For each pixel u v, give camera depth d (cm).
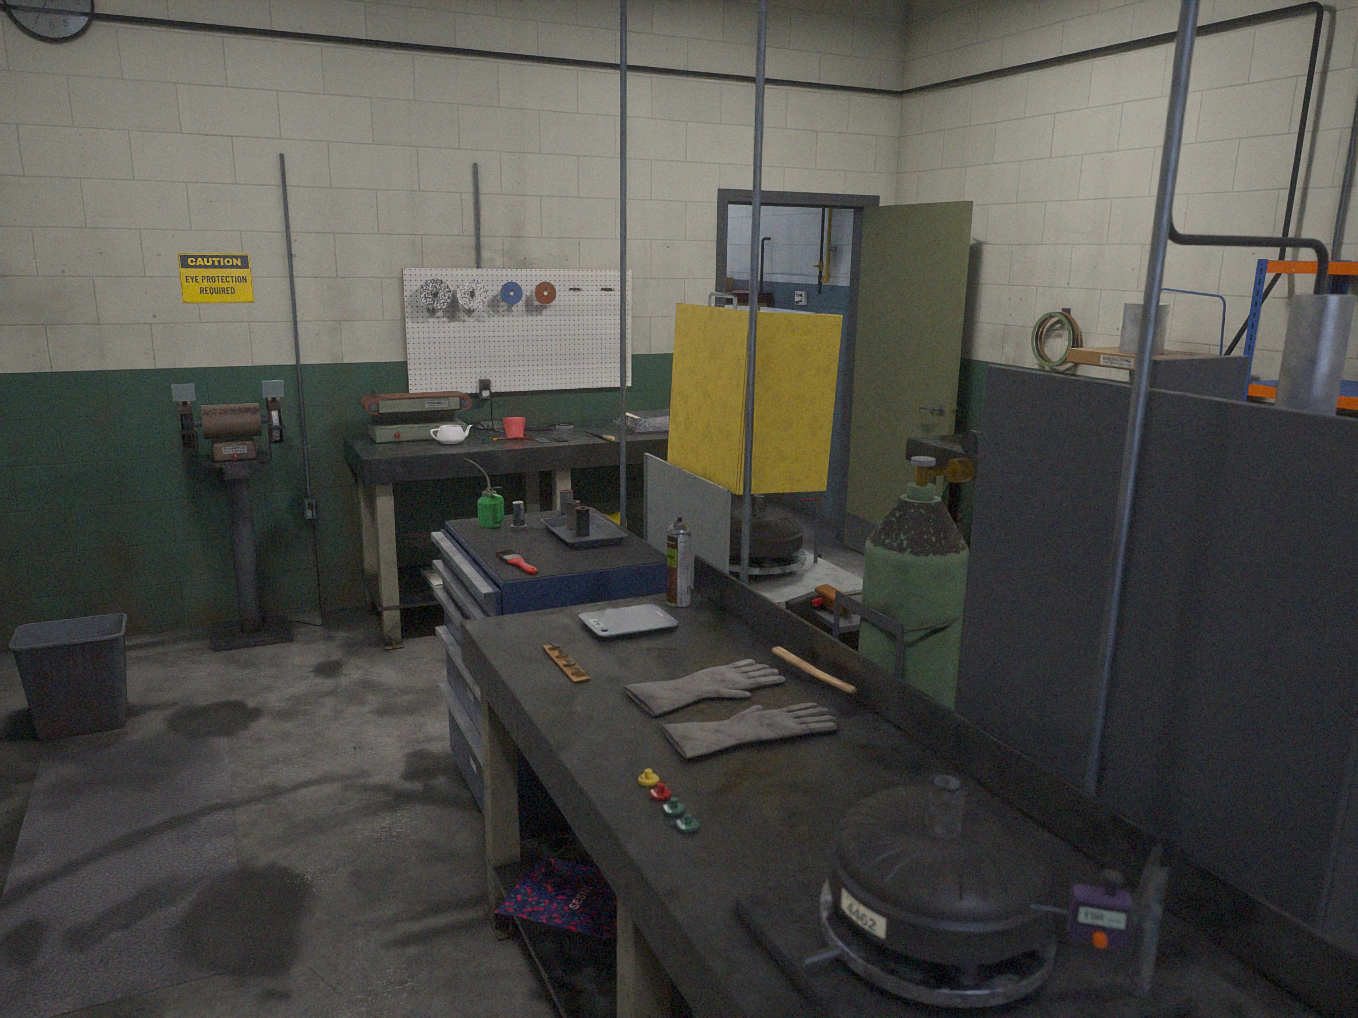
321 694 420.8
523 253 518.0
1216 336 422.1
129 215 441.6
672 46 525.6
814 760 193.3
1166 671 156.3
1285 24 384.0
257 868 302.4
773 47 549.2
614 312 543.5
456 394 494.5
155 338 456.9
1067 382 168.7
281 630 482.1
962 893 122.6
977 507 191.5
